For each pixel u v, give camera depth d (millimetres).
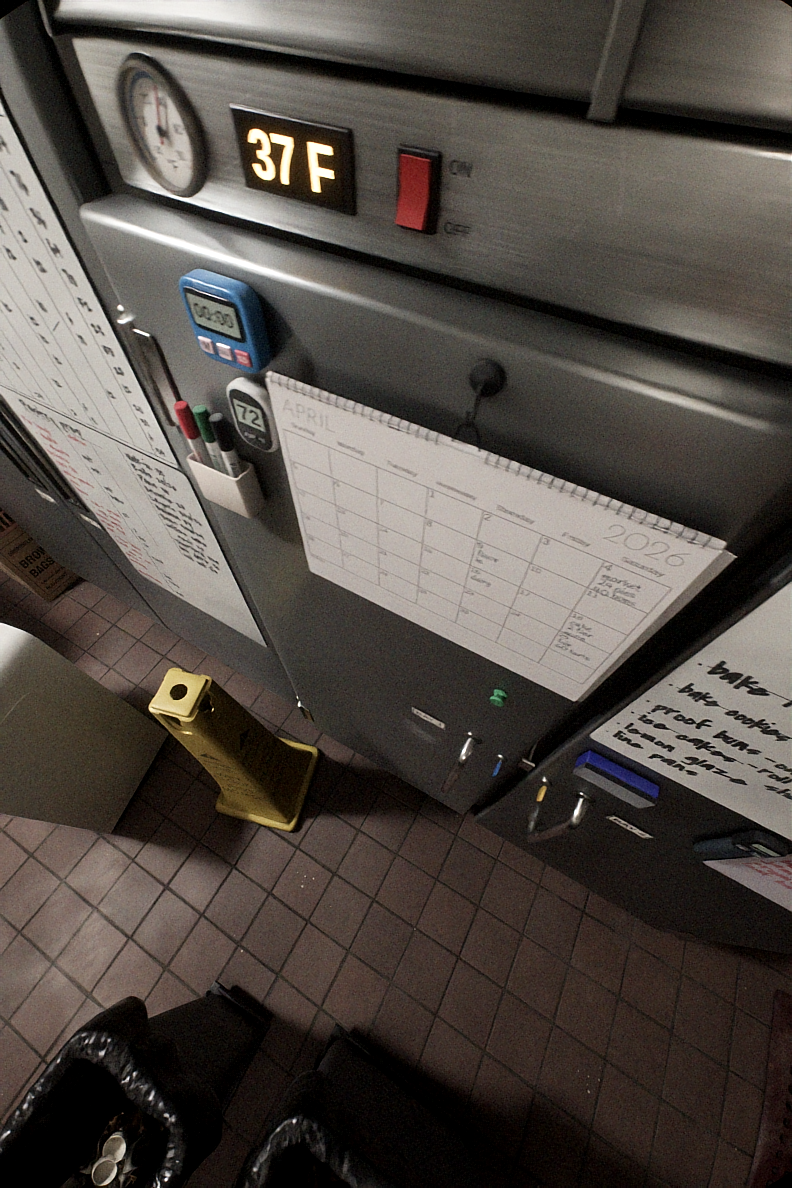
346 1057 1149
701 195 241
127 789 1612
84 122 418
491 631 526
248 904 1523
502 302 332
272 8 268
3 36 351
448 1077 1313
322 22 262
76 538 1485
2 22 342
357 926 1498
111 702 1418
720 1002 1419
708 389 278
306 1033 1356
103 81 354
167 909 1510
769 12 190
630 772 661
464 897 1551
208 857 1596
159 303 440
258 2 269
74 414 785
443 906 1534
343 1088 958
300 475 487
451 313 321
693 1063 1344
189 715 948
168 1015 1019
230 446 523
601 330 313
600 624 423
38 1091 734
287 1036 1351
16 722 1107
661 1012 1403
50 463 1053
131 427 716
